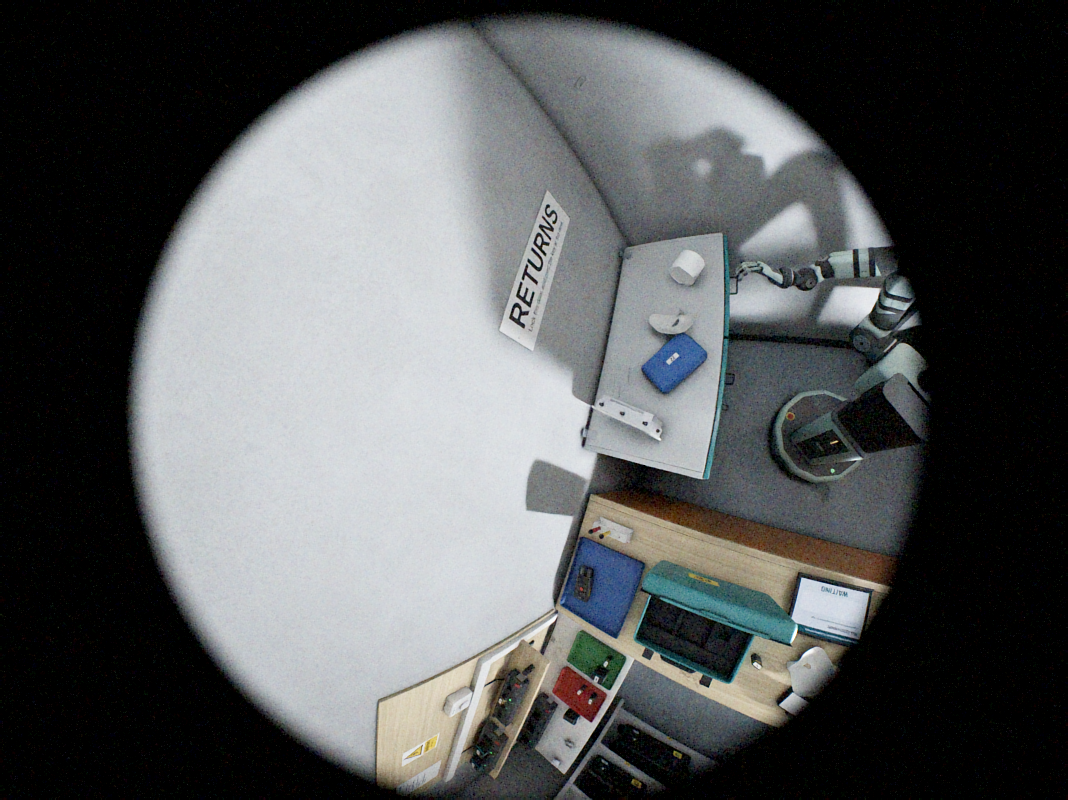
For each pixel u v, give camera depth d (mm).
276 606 275
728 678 479
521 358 648
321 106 202
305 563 319
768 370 1327
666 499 1412
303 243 264
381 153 300
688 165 586
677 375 724
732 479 1361
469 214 460
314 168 237
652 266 906
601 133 578
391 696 436
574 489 977
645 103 440
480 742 703
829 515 926
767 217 624
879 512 731
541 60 381
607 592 894
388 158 311
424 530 500
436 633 547
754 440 1320
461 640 621
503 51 364
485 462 608
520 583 803
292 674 275
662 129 501
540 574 895
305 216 254
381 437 412
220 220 172
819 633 377
